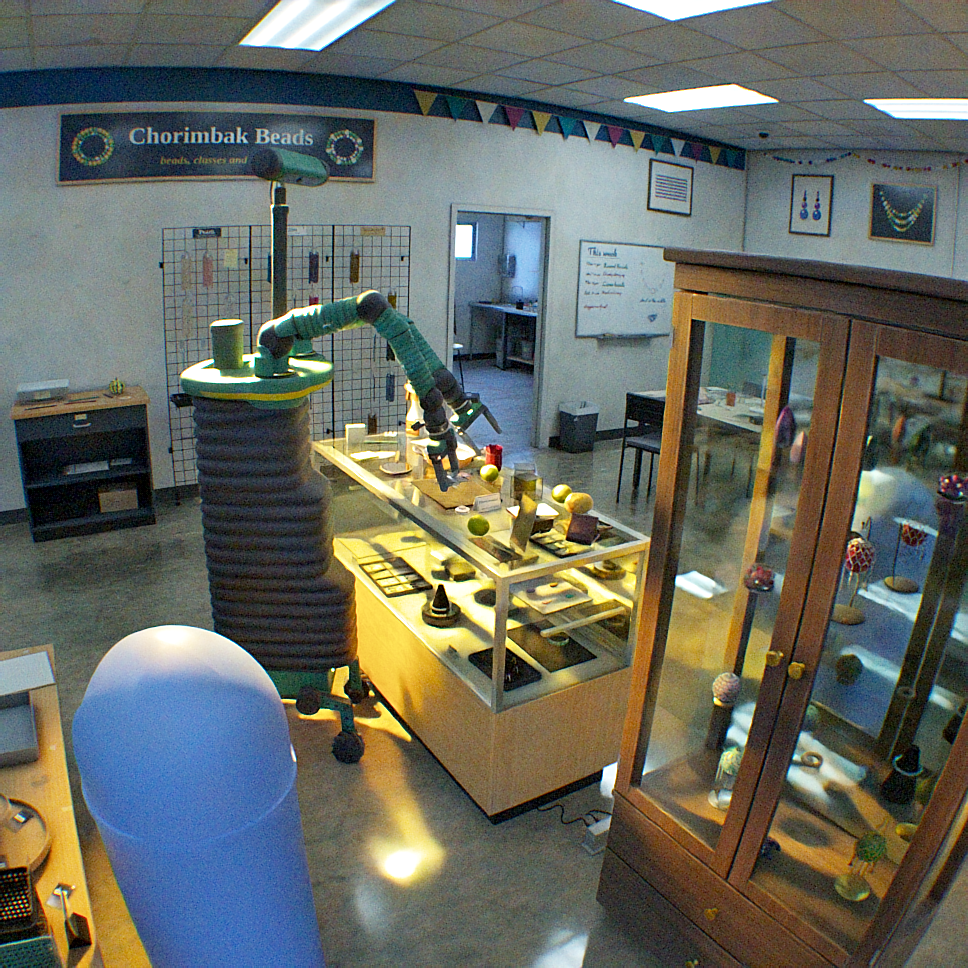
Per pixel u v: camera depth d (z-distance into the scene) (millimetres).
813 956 1207
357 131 4997
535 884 2031
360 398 5665
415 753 2635
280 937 1401
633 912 1719
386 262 5450
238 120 4529
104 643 3182
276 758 1332
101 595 3633
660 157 6528
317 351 5245
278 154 1946
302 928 1480
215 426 2210
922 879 1021
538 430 6681
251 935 1336
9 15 2633
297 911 1452
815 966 1204
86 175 4108
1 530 4350
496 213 5863
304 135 4806
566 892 1999
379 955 1744
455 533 2229
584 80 4785
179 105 4296
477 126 5491
